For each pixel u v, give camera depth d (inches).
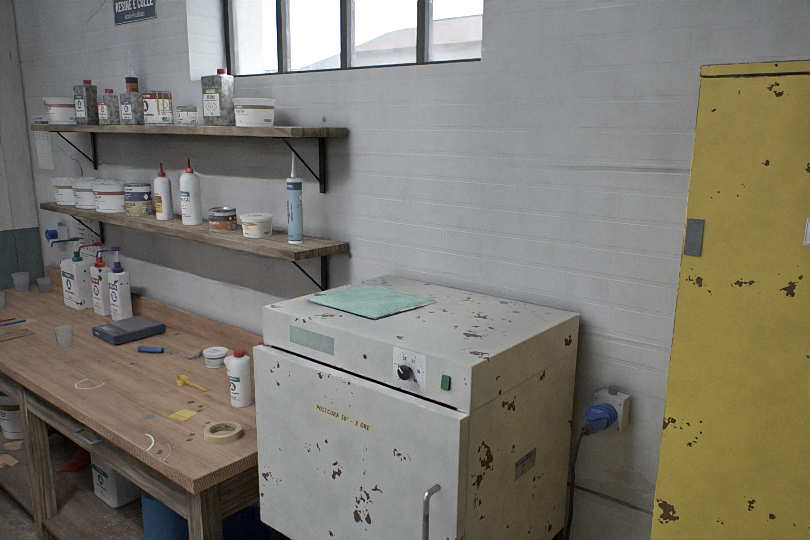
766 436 39.94
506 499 58.56
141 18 109.18
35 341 109.91
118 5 113.15
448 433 51.19
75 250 128.79
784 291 37.98
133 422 80.36
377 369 57.11
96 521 106.00
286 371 63.38
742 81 37.56
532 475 62.12
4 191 145.02
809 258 36.89
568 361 64.64
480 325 60.74
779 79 36.37
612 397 63.66
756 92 37.20
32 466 103.88
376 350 56.79
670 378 43.20
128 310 120.66
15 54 142.59
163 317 119.05
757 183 37.95
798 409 38.55
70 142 123.47
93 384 91.98
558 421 64.98
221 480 70.38
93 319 122.61
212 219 93.51
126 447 76.48
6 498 124.75
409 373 53.68
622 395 64.14
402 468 55.20
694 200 40.35
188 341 110.65
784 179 37.03
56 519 106.43
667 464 44.32
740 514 41.74
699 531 43.67
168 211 104.42
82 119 115.55
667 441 44.05
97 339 111.23
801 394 38.31
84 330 116.02
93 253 135.75
